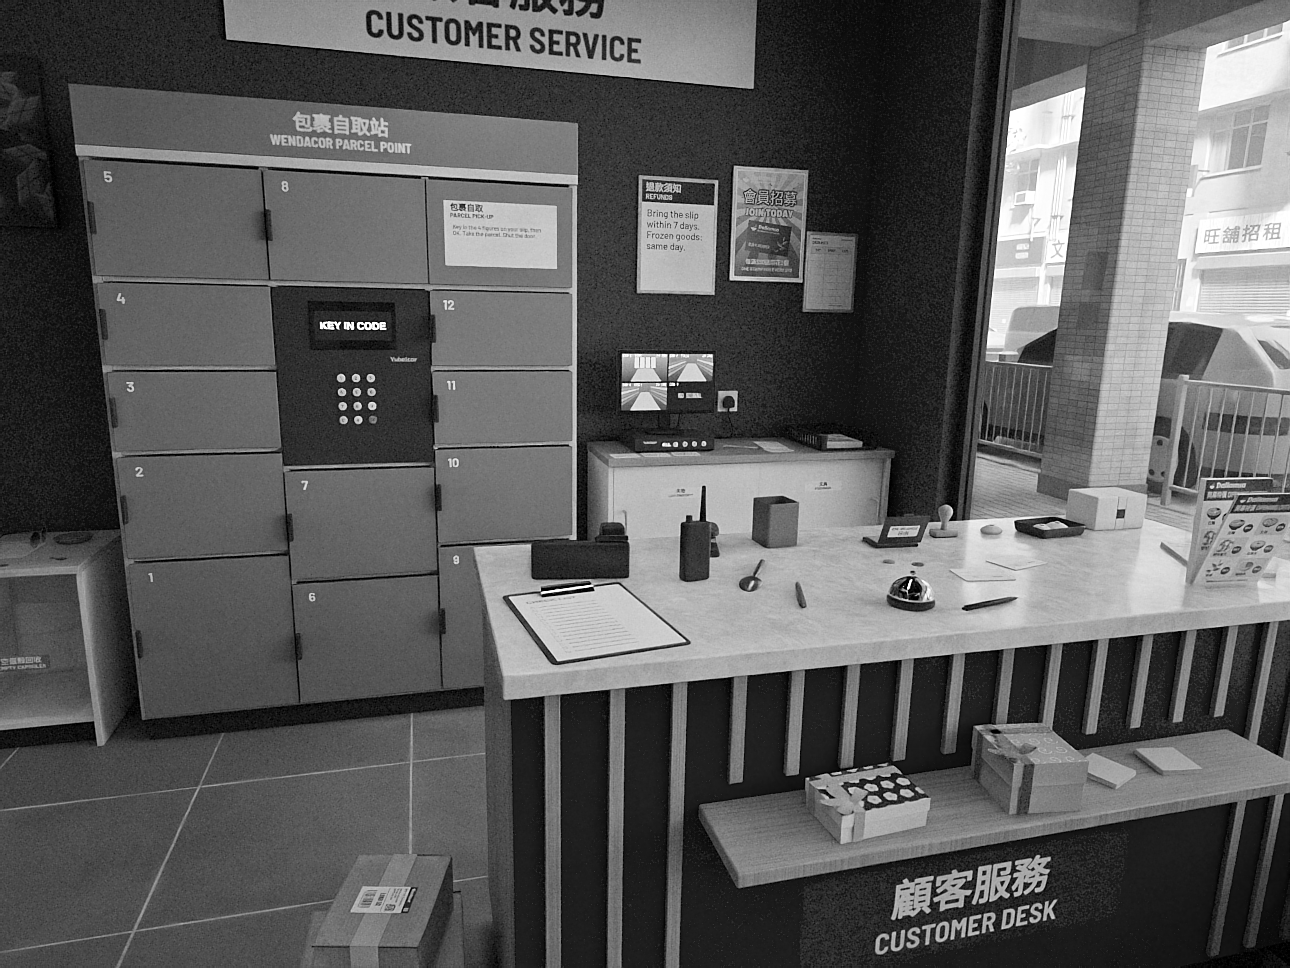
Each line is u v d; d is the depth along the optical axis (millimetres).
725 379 3531
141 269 2469
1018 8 2800
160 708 2731
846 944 1511
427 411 2770
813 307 3557
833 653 1332
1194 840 1698
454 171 2644
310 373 2651
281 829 2327
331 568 2786
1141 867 1673
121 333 2488
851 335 3643
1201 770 1488
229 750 2731
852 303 3601
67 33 2701
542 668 1217
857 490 3377
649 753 1326
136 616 2655
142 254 2462
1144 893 1690
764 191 3400
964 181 2932
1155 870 1685
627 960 1393
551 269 2783
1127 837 1645
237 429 2627
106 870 2147
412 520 2827
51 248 2806
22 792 2478
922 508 3250
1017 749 1375
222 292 2539
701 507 1611
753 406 3589
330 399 2683
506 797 1384
